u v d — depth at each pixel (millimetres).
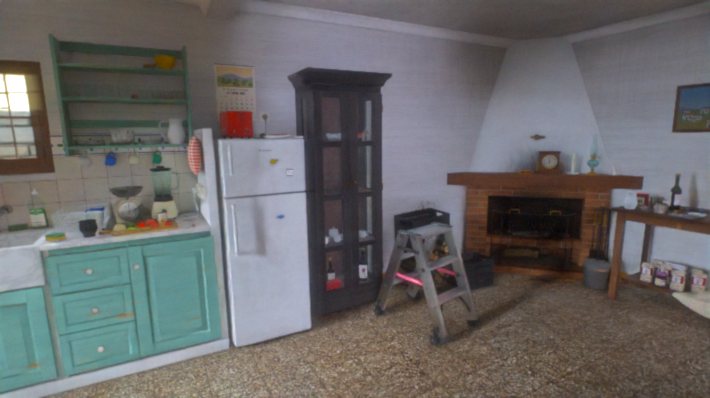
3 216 2439
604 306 3286
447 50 3935
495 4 3108
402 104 3772
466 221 4333
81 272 2202
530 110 4182
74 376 2281
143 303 2382
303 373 2418
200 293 2543
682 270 3281
